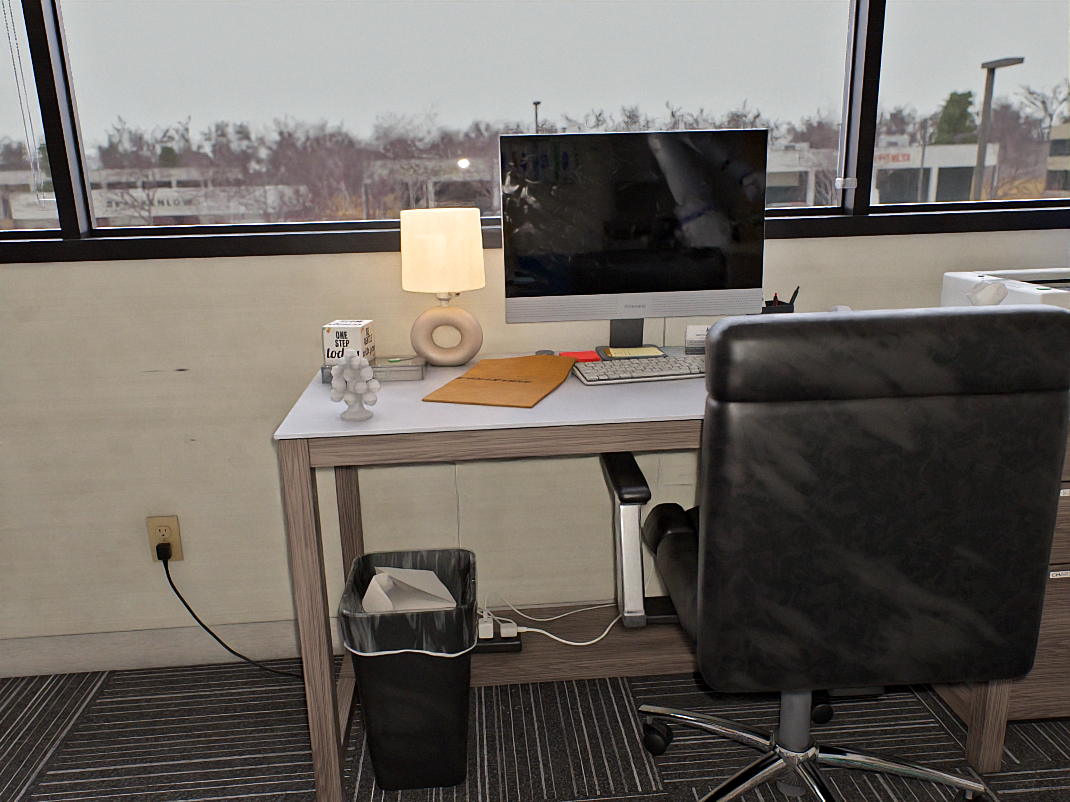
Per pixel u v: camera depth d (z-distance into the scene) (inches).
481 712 75.05
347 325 66.95
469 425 55.35
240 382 77.09
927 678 47.04
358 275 75.48
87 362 75.53
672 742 70.54
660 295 71.55
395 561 70.30
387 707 63.25
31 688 80.58
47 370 75.43
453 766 65.57
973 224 78.37
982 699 64.91
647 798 64.42
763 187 70.19
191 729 73.89
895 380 42.28
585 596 85.47
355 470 76.82
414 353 77.69
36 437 76.88
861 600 45.35
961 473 43.70
